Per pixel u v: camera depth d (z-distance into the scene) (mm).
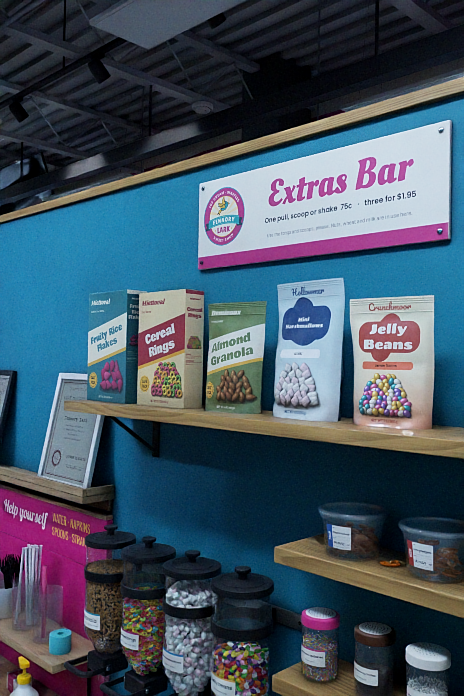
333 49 4362
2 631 1854
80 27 4197
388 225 1204
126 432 1755
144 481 1697
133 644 1474
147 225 1716
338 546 1122
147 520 1684
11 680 1914
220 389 1346
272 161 1419
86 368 1895
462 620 1099
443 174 1132
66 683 1884
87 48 4463
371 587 1054
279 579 1376
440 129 1135
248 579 1317
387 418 1091
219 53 4346
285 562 1178
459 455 910
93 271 1883
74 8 3970
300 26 4135
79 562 1853
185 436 1592
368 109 1239
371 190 1231
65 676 1888
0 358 2262
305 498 1334
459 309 1117
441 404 1135
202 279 1564
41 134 6109
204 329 1555
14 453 2177
